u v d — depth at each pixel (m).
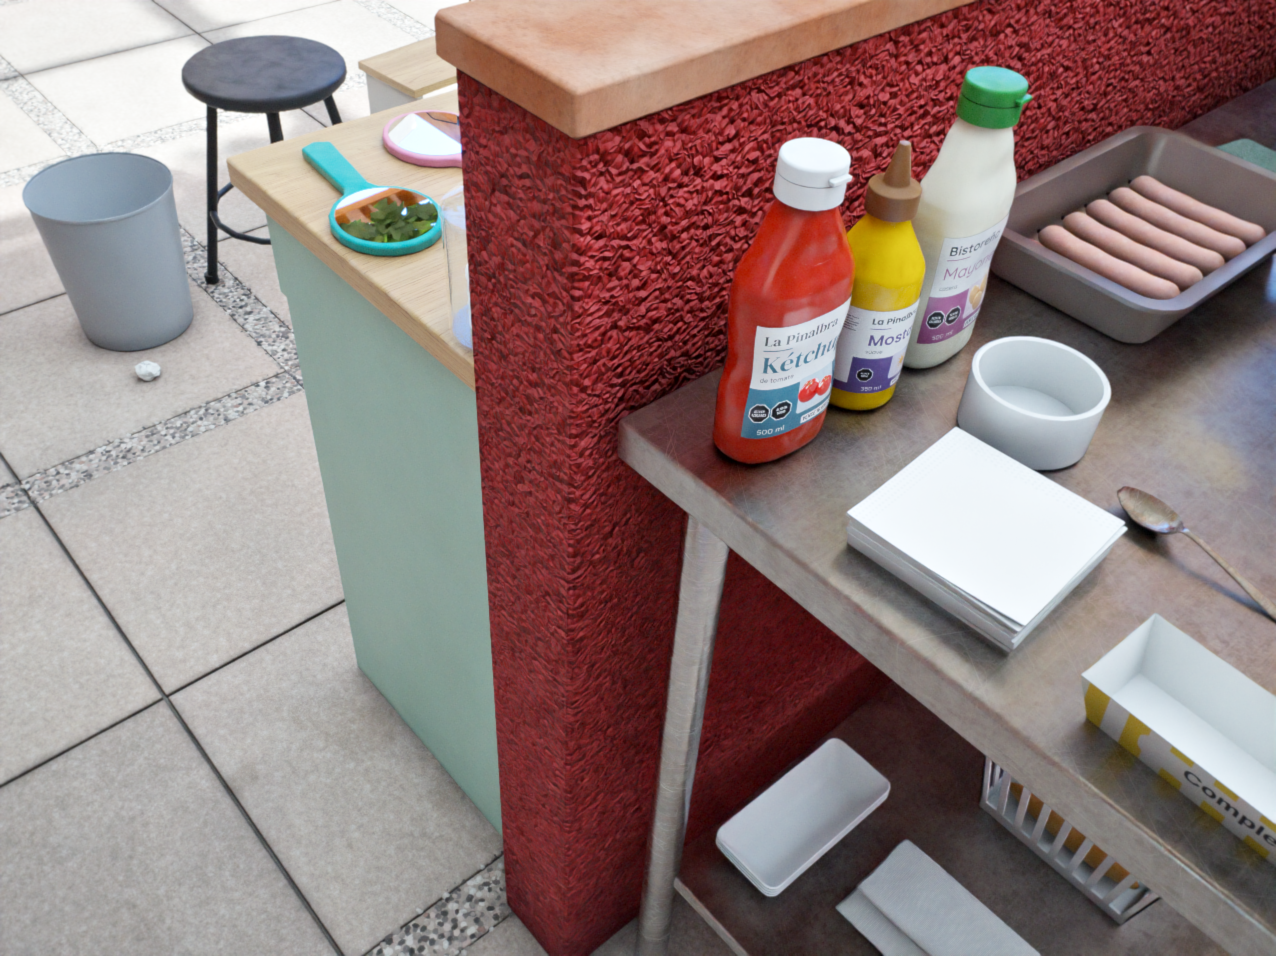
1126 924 1.154
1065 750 0.590
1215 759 0.590
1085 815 0.583
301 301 1.192
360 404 1.189
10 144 2.748
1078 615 0.659
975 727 0.620
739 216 0.753
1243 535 0.714
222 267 2.406
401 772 1.538
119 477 1.927
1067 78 0.954
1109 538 0.672
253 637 1.692
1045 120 0.969
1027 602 0.630
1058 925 1.149
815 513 0.710
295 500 1.907
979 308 0.828
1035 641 0.643
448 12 0.655
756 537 0.702
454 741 1.453
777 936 1.127
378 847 1.456
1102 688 0.605
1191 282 0.897
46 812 1.469
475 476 1.041
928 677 0.633
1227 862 0.547
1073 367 0.777
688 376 0.817
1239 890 0.537
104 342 2.165
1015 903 1.165
